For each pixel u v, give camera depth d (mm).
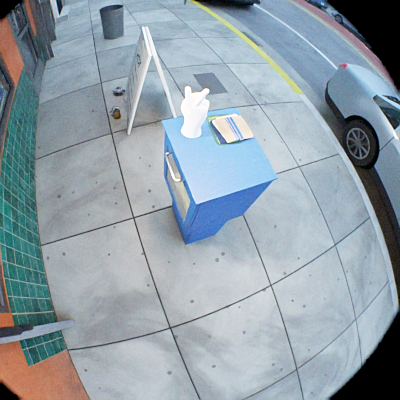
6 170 1346
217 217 1171
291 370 1337
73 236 1737
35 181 1909
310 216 1922
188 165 890
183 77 2569
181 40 3018
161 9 3729
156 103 2347
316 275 1695
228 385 1309
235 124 975
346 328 1468
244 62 2859
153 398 1243
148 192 1924
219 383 1318
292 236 1835
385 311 1483
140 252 1725
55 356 1134
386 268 1708
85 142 2100
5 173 1324
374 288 1616
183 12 3679
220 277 1679
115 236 1761
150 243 1757
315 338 1452
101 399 1194
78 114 2251
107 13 2486
